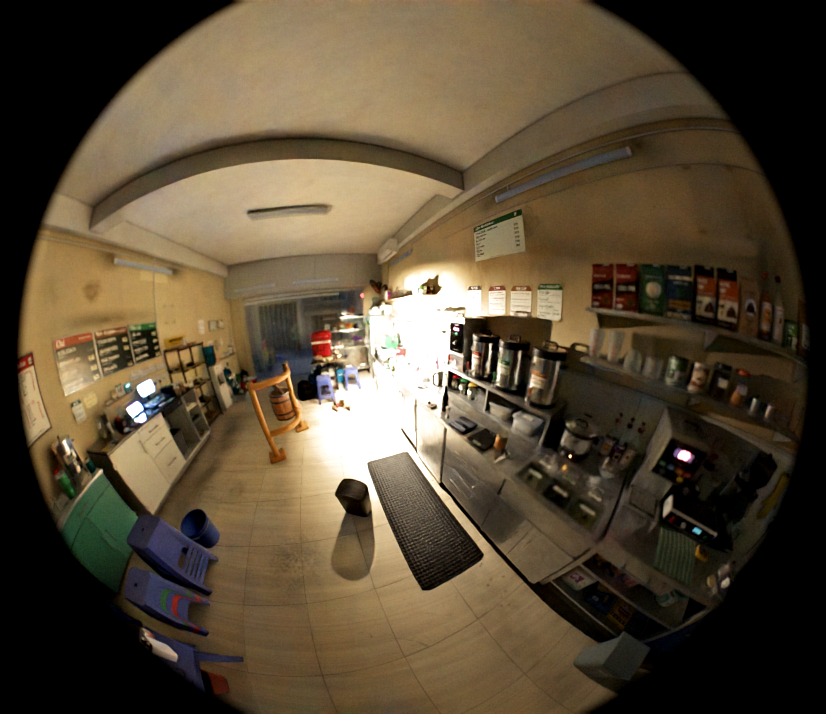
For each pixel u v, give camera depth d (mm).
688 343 289
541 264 1087
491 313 1663
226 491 1042
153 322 996
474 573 705
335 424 2637
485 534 1010
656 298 384
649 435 470
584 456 715
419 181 1323
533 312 1247
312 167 916
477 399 1687
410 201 2057
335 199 1795
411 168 1172
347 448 2130
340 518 1168
